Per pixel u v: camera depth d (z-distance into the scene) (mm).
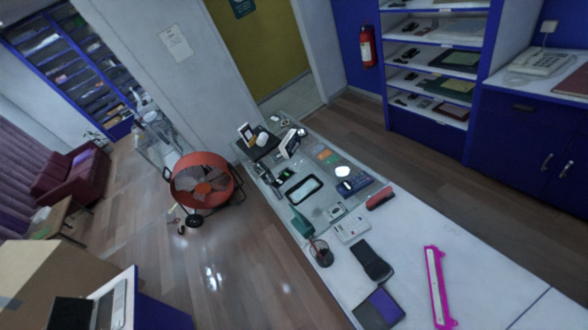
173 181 2628
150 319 1568
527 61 1417
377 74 2897
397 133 2637
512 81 1412
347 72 3385
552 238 1535
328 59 3200
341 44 3136
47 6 4414
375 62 2690
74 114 5481
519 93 1358
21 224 3285
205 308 2066
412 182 2161
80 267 2021
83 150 4747
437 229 951
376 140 2681
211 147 3022
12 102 4934
